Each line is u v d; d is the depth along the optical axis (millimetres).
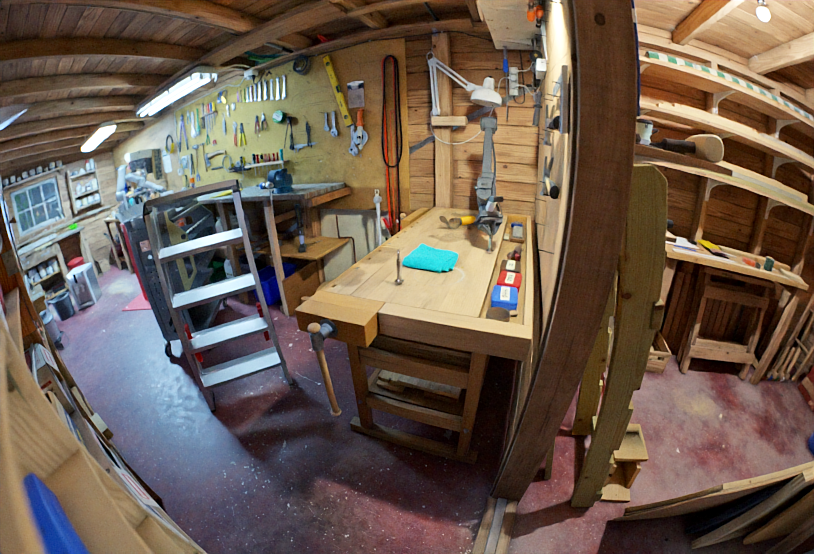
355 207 2287
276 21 1279
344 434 1371
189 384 1630
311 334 761
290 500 1033
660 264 503
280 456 1235
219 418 1412
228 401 1533
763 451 721
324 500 1046
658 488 857
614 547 701
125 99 1955
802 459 501
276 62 1920
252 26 1362
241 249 2339
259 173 2438
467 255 1193
